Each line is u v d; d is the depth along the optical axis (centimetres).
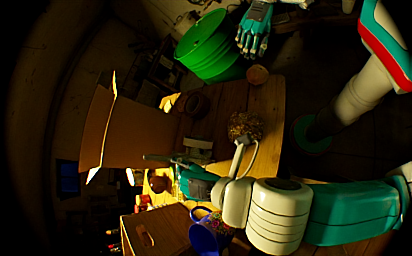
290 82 95.9
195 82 202.0
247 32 14.1
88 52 103.4
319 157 68.0
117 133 30.0
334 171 57.1
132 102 33.2
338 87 63.6
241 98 33.7
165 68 240.0
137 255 12.7
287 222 5.2
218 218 21.5
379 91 8.4
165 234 21.6
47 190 56.6
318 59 77.4
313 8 49.4
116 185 155.4
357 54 47.8
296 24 64.0
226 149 33.0
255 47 15.3
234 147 31.5
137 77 179.4
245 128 26.4
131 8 108.0
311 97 80.4
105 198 139.7
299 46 92.2
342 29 52.1
